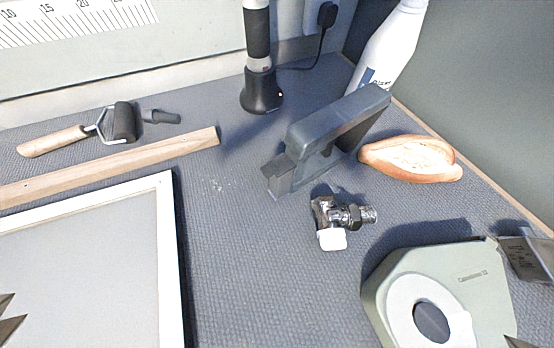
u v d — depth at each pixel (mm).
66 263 212
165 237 219
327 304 197
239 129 337
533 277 194
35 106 339
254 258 223
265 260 221
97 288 198
